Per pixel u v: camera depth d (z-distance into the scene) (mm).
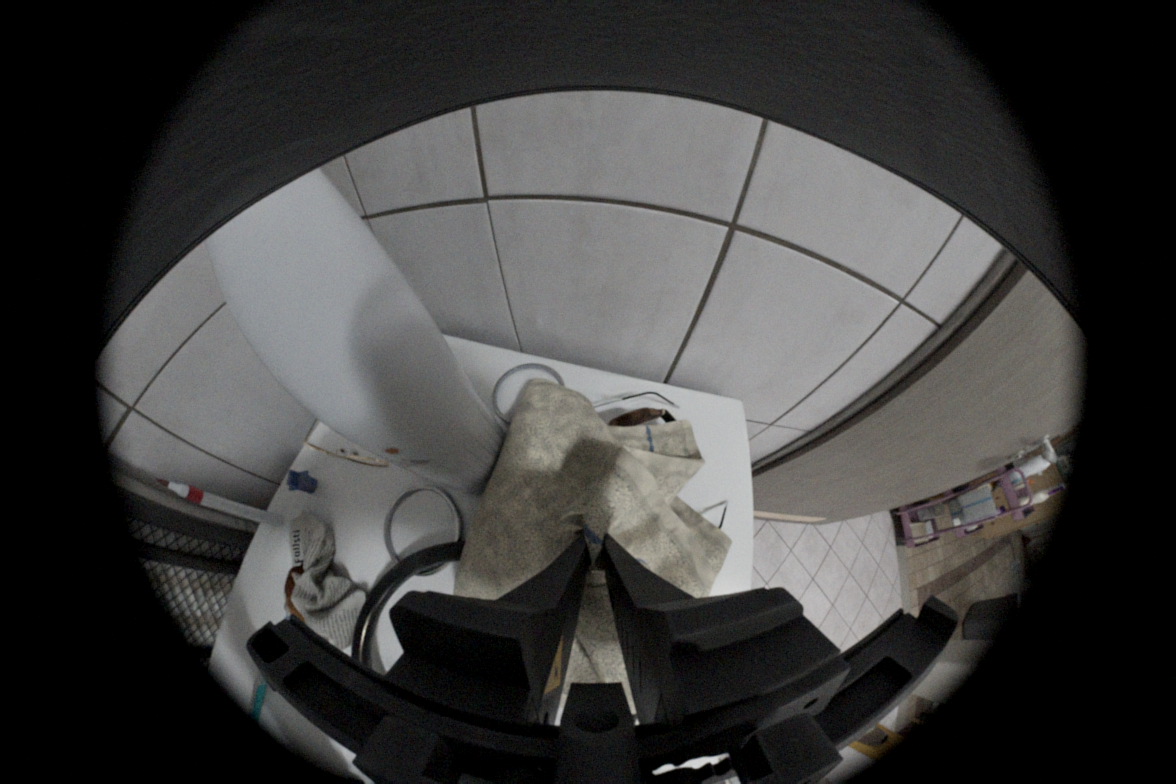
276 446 155
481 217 176
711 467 187
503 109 105
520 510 116
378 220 191
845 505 438
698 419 221
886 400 167
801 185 97
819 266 129
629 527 102
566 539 91
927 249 72
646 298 203
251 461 115
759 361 219
